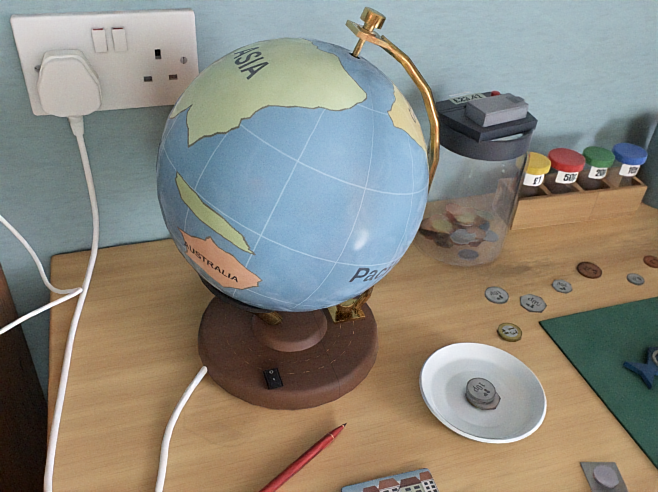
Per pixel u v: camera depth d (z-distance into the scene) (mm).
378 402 534
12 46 532
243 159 381
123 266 651
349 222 393
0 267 636
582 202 744
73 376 536
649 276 690
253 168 379
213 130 390
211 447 490
